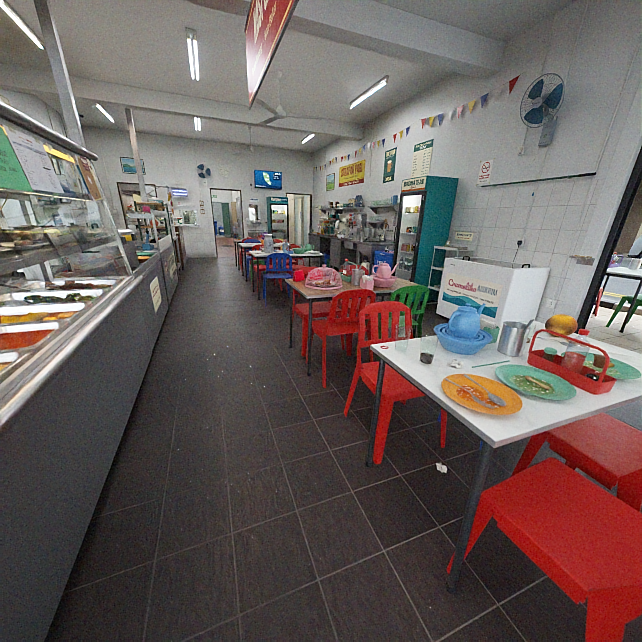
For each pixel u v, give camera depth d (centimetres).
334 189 856.6
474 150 415.4
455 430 196.7
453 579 108.9
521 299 335.0
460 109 427.0
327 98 537.6
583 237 307.5
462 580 115.4
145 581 112.6
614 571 81.2
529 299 340.1
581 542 88.0
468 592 111.9
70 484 105.1
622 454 122.1
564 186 318.8
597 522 94.1
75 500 107.4
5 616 72.1
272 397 226.9
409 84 475.7
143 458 167.9
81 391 120.1
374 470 163.6
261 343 323.2
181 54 408.0
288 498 146.0
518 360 130.8
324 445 180.4
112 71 465.5
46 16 280.8
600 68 283.7
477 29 339.7
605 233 291.6
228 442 180.9
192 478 155.4
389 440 186.0
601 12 280.1
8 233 129.8
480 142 405.6
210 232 950.7
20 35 383.0
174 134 812.6
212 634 98.8
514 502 99.3
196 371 261.8
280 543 126.2
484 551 125.7
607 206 286.8
